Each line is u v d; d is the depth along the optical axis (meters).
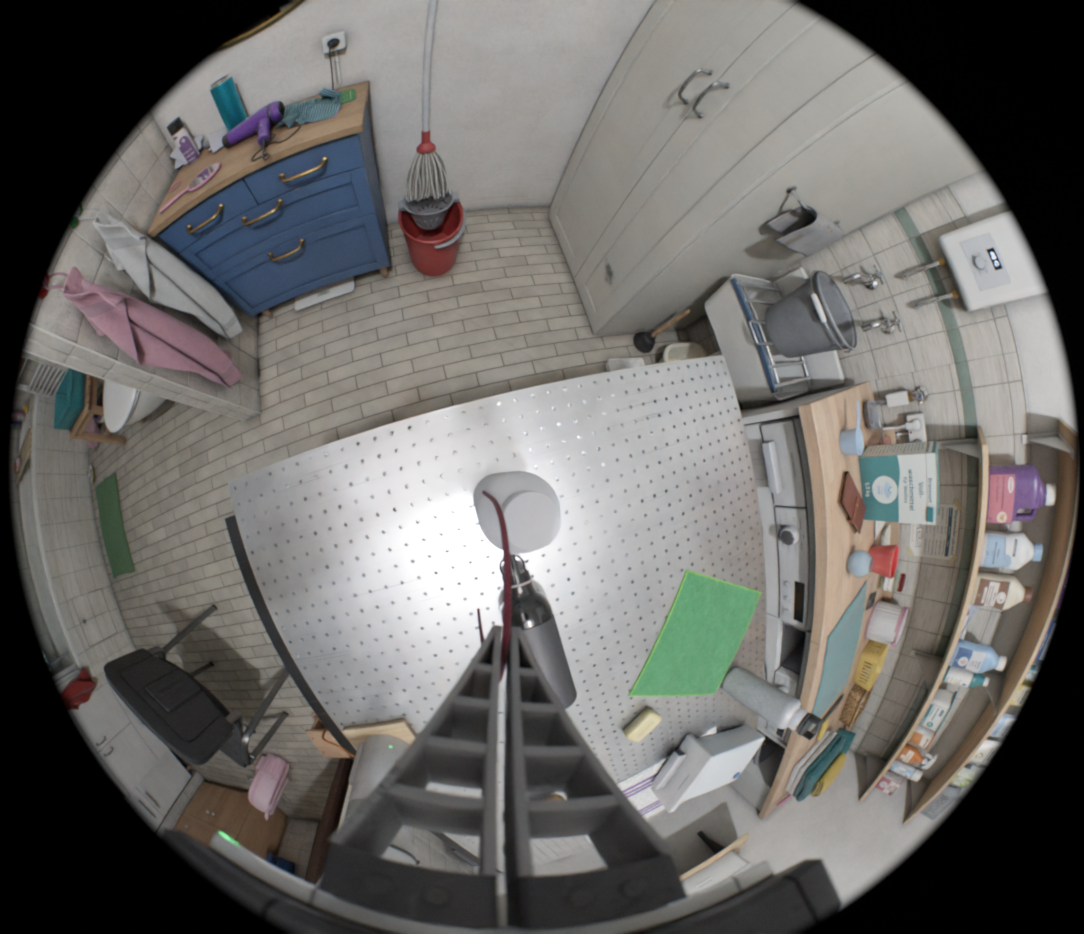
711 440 0.518
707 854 0.512
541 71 0.451
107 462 0.546
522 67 0.424
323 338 1.017
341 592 0.354
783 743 0.608
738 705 0.556
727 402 0.534
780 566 0.664
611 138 0.660
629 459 0.470
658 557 0.482
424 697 0.380
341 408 1.043
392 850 0.136
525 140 0.805
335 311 1.028
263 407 0.942
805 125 0.182
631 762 0.470
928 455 0.336
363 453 0.370
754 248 0.675
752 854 0.392
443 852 0.625
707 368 0.523
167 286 0.296
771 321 0.765
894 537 0.630
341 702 0.337
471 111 0.595
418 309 1.127
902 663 0.513
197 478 0.826
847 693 0.637
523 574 0.380
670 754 0.499
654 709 0.482
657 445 0.485
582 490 0.448
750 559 0.546
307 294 0.967
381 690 0.358
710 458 0.516
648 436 0.481
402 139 0.632
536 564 0.428
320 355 1.015
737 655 0.543
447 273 1.158
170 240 0.249
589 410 0.454
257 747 0.539
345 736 0.330
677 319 1.115
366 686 0.352
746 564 0.548
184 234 0.277
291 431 0.982
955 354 0.299
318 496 0.351
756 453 0.689
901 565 0.602
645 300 1.028
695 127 0.397
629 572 0.467
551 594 0.432
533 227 1.267
